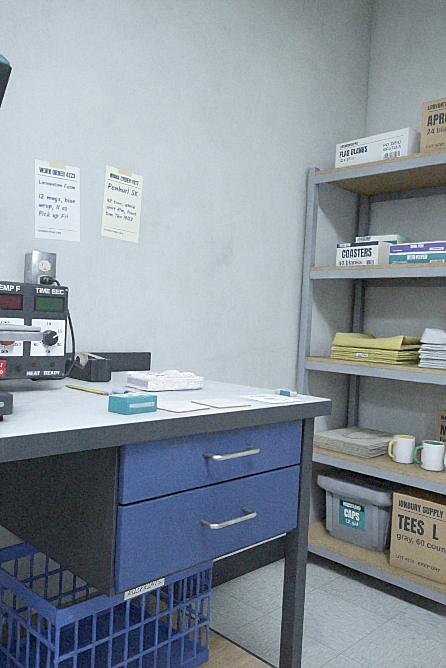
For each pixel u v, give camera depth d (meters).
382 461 2.207
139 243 1.832
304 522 1.364
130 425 0.943
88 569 1.017
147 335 1.875
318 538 2.390
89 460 1.021
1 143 1.498
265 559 2.372
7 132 1.507
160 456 1.010
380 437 2.427
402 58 2.619
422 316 2.529
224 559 2.193
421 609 2.071
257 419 1.171
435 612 2.054
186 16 1.919
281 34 2.271
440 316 2.472
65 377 1.475
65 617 1.107
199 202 2.007
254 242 2.223
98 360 1.462
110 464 0.975
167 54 1.871
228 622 1.914
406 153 2.176
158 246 1.887
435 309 2.488
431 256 2.088
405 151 2.179
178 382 1.373
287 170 2.344
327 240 2.572
